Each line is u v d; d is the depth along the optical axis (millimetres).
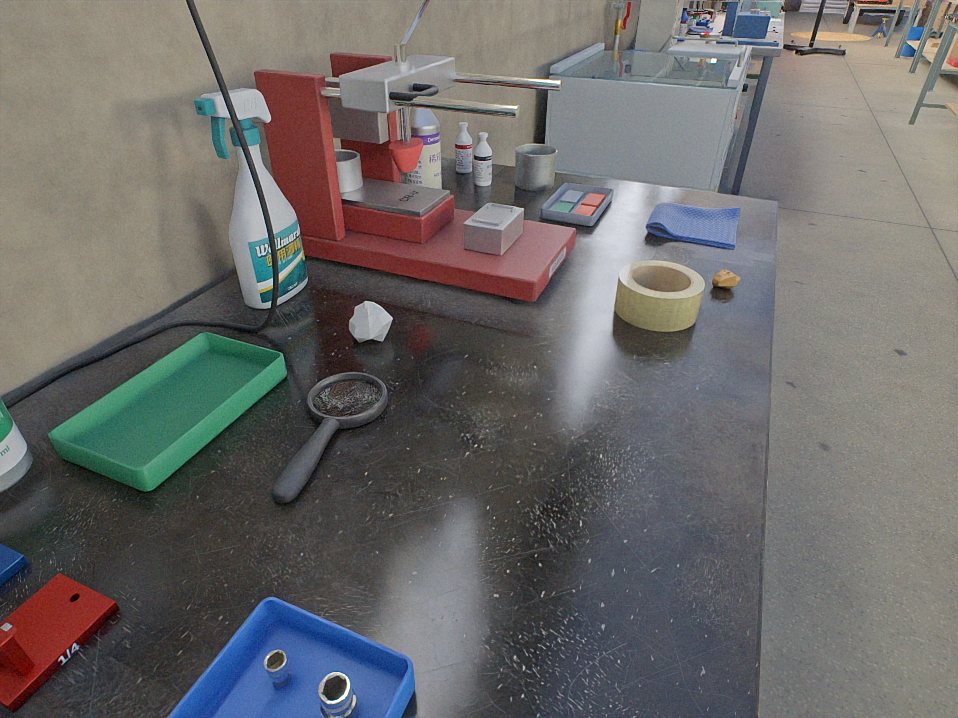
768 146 4407
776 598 1342
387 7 1132
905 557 1434
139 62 705
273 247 687
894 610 1319
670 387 669
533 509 523
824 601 1336
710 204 1146
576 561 479
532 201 1156
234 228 746
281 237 782
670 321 758
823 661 1223
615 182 1252
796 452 1731
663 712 384
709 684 399
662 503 529
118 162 709
